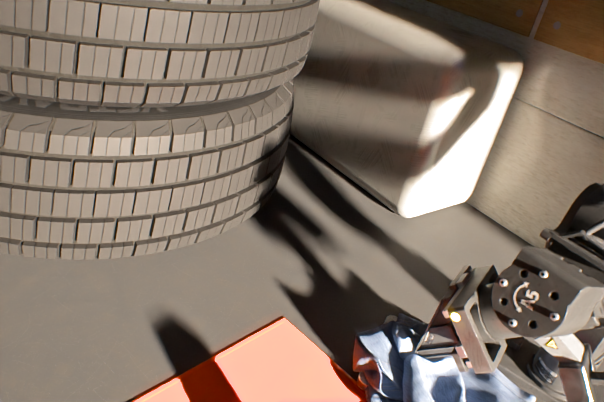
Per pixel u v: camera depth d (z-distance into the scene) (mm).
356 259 777
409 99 815
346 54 909
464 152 866
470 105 800
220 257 721
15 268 630
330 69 951
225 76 589
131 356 551
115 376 527
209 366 557
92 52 504
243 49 586
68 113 557
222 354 575
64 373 519
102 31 496
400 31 819
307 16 674
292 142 1092
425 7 992
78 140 550
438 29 860
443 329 556
